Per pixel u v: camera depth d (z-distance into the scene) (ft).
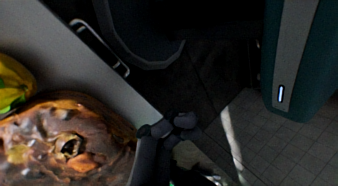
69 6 2.134
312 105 0.579
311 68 0.449
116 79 0.635
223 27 1.369
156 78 3.586
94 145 0.432
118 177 0.551
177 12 1.783
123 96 0.692
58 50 0.480
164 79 3.739
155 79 3.583
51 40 0.459
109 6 1.824
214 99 5.517
